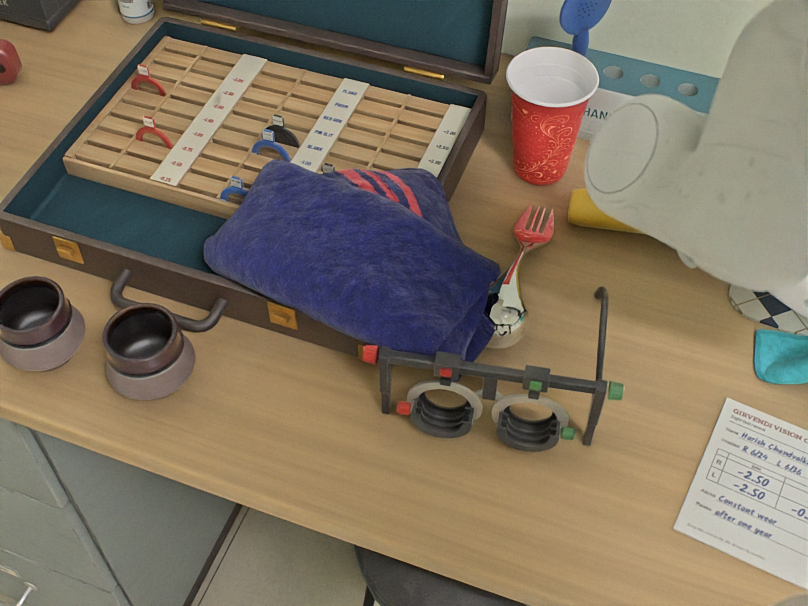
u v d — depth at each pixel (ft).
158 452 2.510
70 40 3.542
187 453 2.508
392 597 3.345
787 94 1.597
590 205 2.888
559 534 2.369
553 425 2.440
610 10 3.219
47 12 3.496
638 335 2.730
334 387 2.629
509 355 2.690
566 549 2.346
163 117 3.137
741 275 1.644
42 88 3.380
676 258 2.900
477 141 3.172
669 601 2.265
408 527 2.382
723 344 2.710
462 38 3.126
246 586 4.893
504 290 2.617
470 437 2.534
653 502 2.420
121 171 3.017
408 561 2.398
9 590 4.480
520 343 2.715
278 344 2.715
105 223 2.948
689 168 1.712
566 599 2.270
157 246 2.891
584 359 2.681
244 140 3.070
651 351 2.696
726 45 3.161
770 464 2.476
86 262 2.814
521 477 2.464
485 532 2.374
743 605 2.258
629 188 1.823
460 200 3.045
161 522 4.123
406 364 2.394
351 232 2.560
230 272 2.594
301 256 2.527
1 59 3.285
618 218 1.894
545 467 2.480
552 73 2.980
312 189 2.644
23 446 3.006
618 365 2.669
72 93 3.363
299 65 3.296
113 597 3.917
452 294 2.511
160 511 4.082
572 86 2.971
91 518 3.516
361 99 3.184
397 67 3.437
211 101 3.176
